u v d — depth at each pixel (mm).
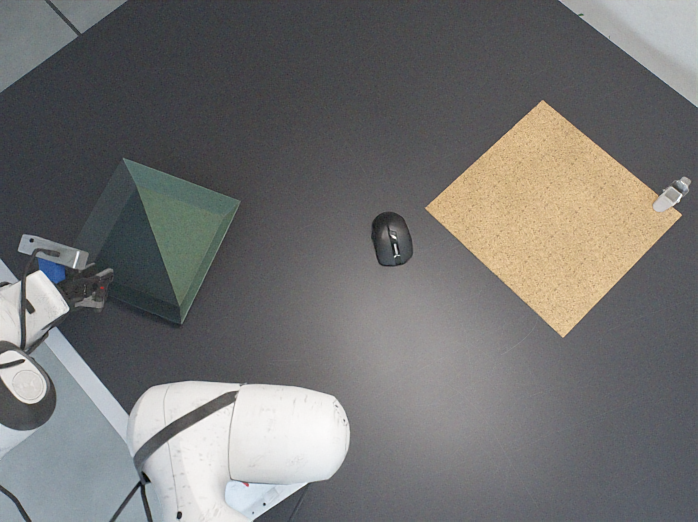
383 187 1154
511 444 1013
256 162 1174
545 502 986
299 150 1180
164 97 1219
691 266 1098
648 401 1030
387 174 1161
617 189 1140
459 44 1244
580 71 1220
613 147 1170
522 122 1184
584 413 1025
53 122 1207
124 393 1048
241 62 1240
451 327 1072
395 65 1232
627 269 1094
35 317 765
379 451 1013
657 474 995
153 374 1057
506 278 1093
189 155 1180
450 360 1055
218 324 1081
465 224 1124
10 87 1232
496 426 1021
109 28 1270
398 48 1244
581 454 1006
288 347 1067
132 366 1062
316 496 994
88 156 1183
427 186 1153
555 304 1077
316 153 1177
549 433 1017
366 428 1024
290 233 1129
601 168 1153
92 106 1216
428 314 1080
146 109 1212
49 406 726
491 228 1121
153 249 1123
